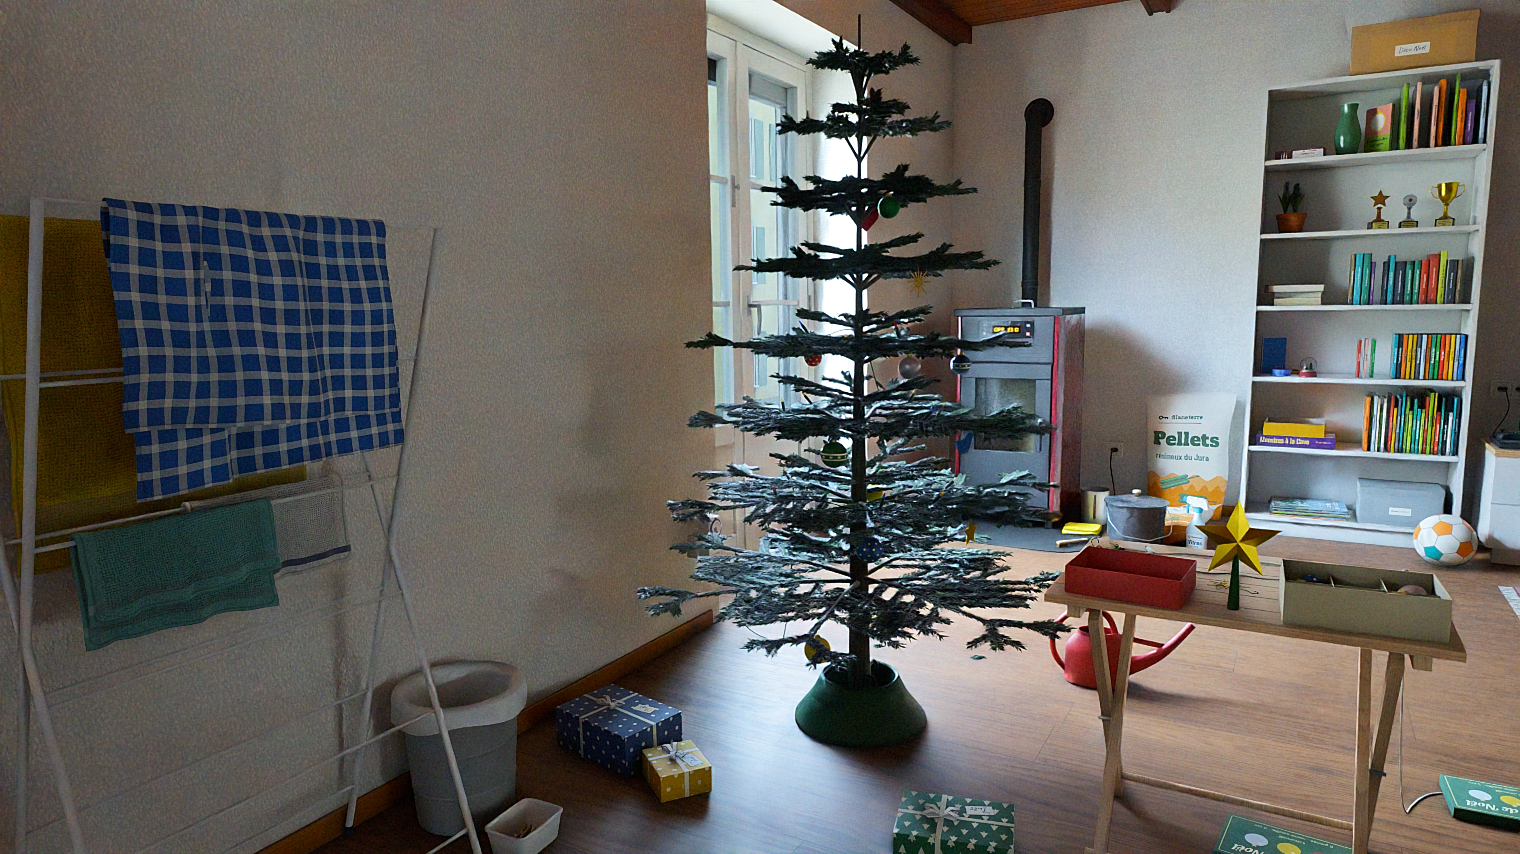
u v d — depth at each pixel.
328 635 1.883
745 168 3.670
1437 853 1.798
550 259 2.376
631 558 2.740
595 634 2.616
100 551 1.261
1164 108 4.446
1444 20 3.648
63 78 1.431
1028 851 1.826
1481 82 3.820
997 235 4.921
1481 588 3.383
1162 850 1.822
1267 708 2.436
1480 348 3.959
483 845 1.877
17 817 1.310
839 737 2.272
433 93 2.032
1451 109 3.758
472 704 1.870
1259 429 4.303
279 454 1.347
